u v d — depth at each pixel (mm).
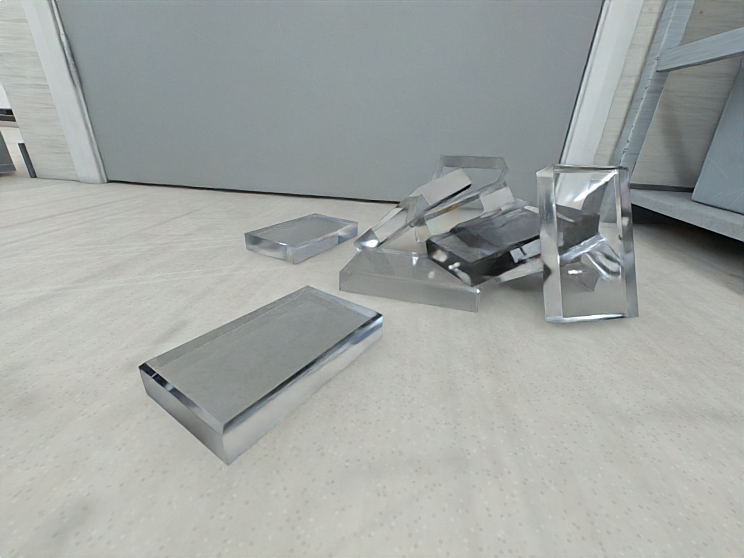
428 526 151
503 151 694
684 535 153
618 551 146
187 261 407
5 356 238
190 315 298
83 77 715
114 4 654
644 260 498
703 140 652
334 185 758
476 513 157
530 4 592
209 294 335
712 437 205
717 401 234
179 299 322
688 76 613
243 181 774
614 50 595
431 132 693
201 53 674
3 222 503
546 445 193
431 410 212
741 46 431
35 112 755
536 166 700
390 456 181
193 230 516
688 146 658
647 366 265
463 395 226
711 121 638
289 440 187
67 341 256
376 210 701
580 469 180
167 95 713
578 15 592
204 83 696
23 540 138
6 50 707
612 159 680
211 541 141
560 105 651
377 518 152
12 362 233
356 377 236
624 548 147
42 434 183
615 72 608
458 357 263
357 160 730
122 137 760
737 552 148
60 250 417
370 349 266
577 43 609
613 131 660
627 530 154
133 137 757
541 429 203
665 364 269
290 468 172
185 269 385
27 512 148
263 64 671
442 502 160
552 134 673
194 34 662
